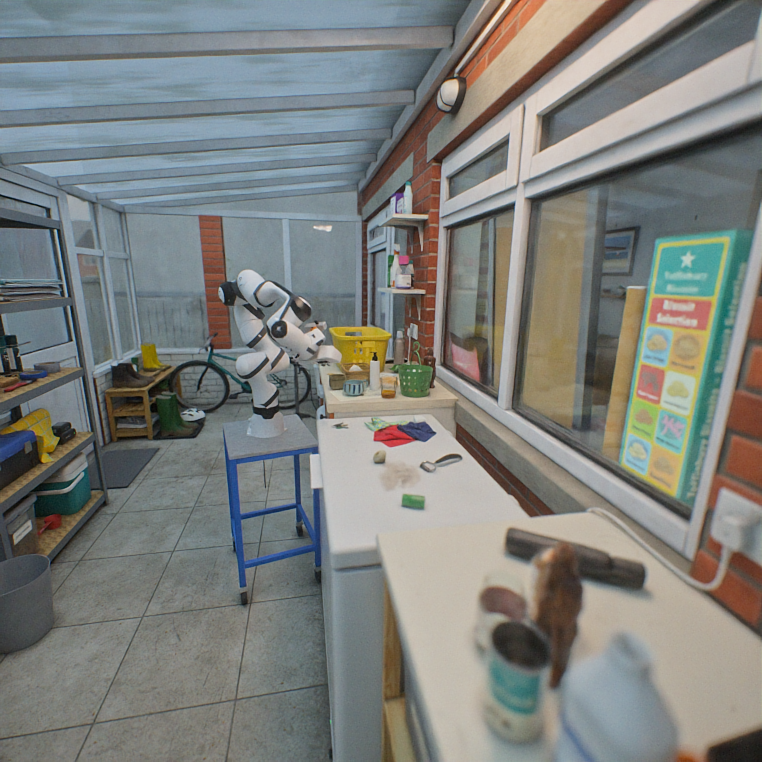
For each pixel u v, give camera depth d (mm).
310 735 1334
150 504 2663
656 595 732
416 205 2475
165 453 3429
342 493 1161
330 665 1213
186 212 4258
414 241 2537
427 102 2184
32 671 1534
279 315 1515
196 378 4657
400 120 2592
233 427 2005
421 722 780
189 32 1511
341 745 1070
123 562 2123
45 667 1551
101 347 6024
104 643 1655
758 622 656
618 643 398
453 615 682
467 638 639
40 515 2347
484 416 1685
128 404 3770
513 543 817
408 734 917
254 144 2676
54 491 2265
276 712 1402
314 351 1559
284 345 1474
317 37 1589
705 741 500
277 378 4517
